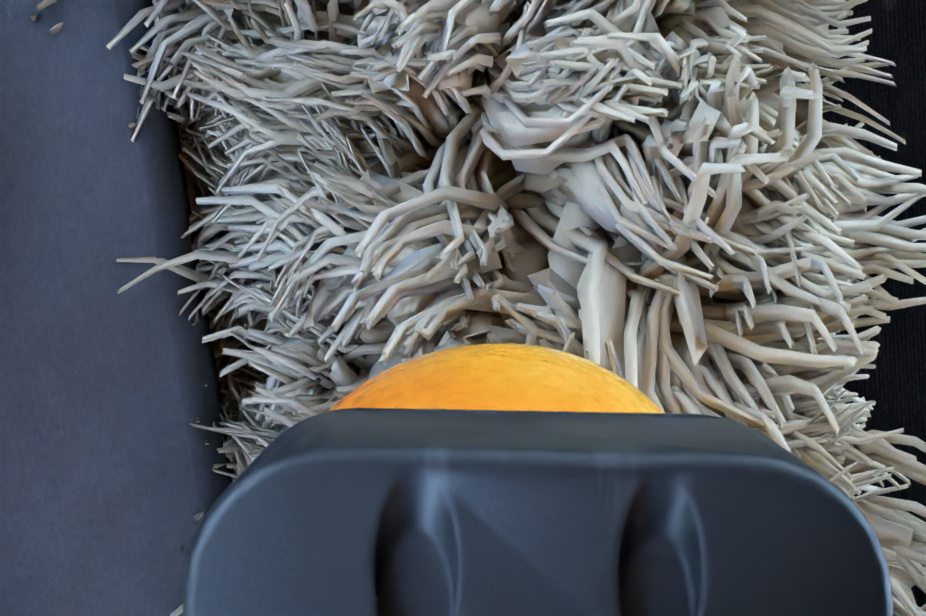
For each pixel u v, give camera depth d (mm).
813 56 327
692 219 293
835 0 364
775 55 323
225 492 110
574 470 109
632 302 299
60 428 340
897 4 1300
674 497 110
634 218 301
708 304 310
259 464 110
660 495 110
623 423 128
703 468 109
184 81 318
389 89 306
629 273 300
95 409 342
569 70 291
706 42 305
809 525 109
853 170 330
